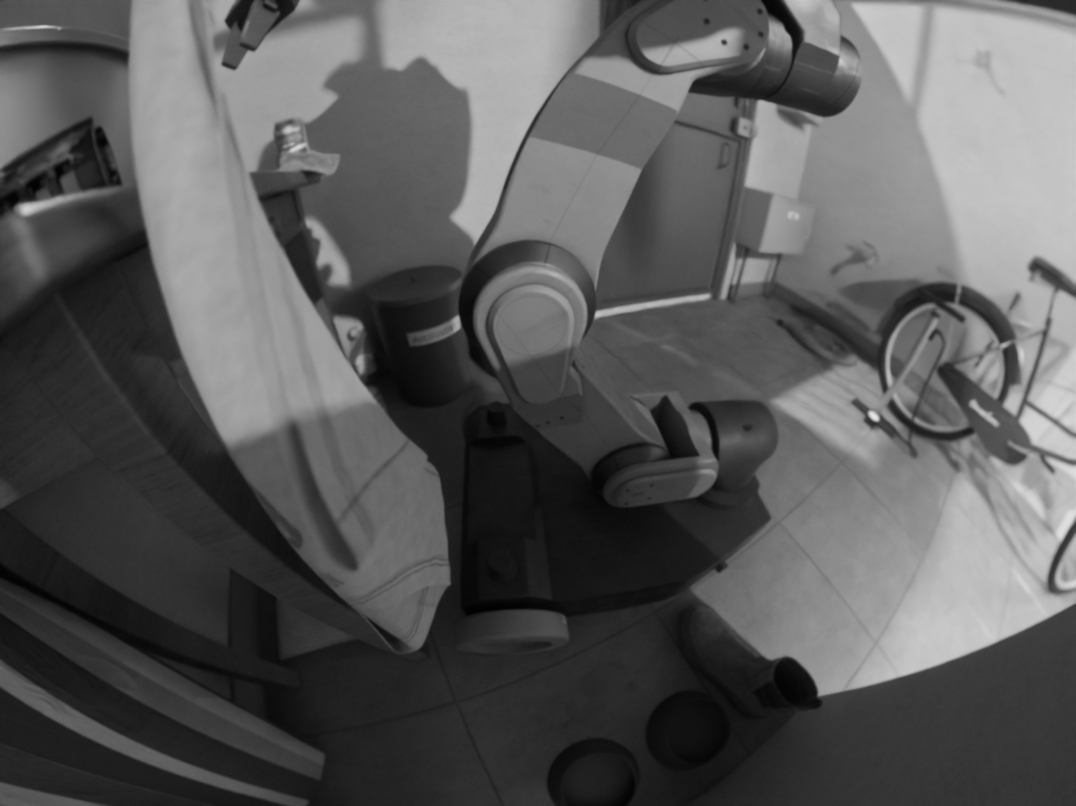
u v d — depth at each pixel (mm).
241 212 78
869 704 264
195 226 74
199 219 74
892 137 786
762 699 395
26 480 68
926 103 525
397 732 453
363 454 161
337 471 135
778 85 188
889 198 979
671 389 1184
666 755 392
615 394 509
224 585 525
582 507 652
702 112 1025
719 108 1024
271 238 100
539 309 304
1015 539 503
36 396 61
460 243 1080
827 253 1486
